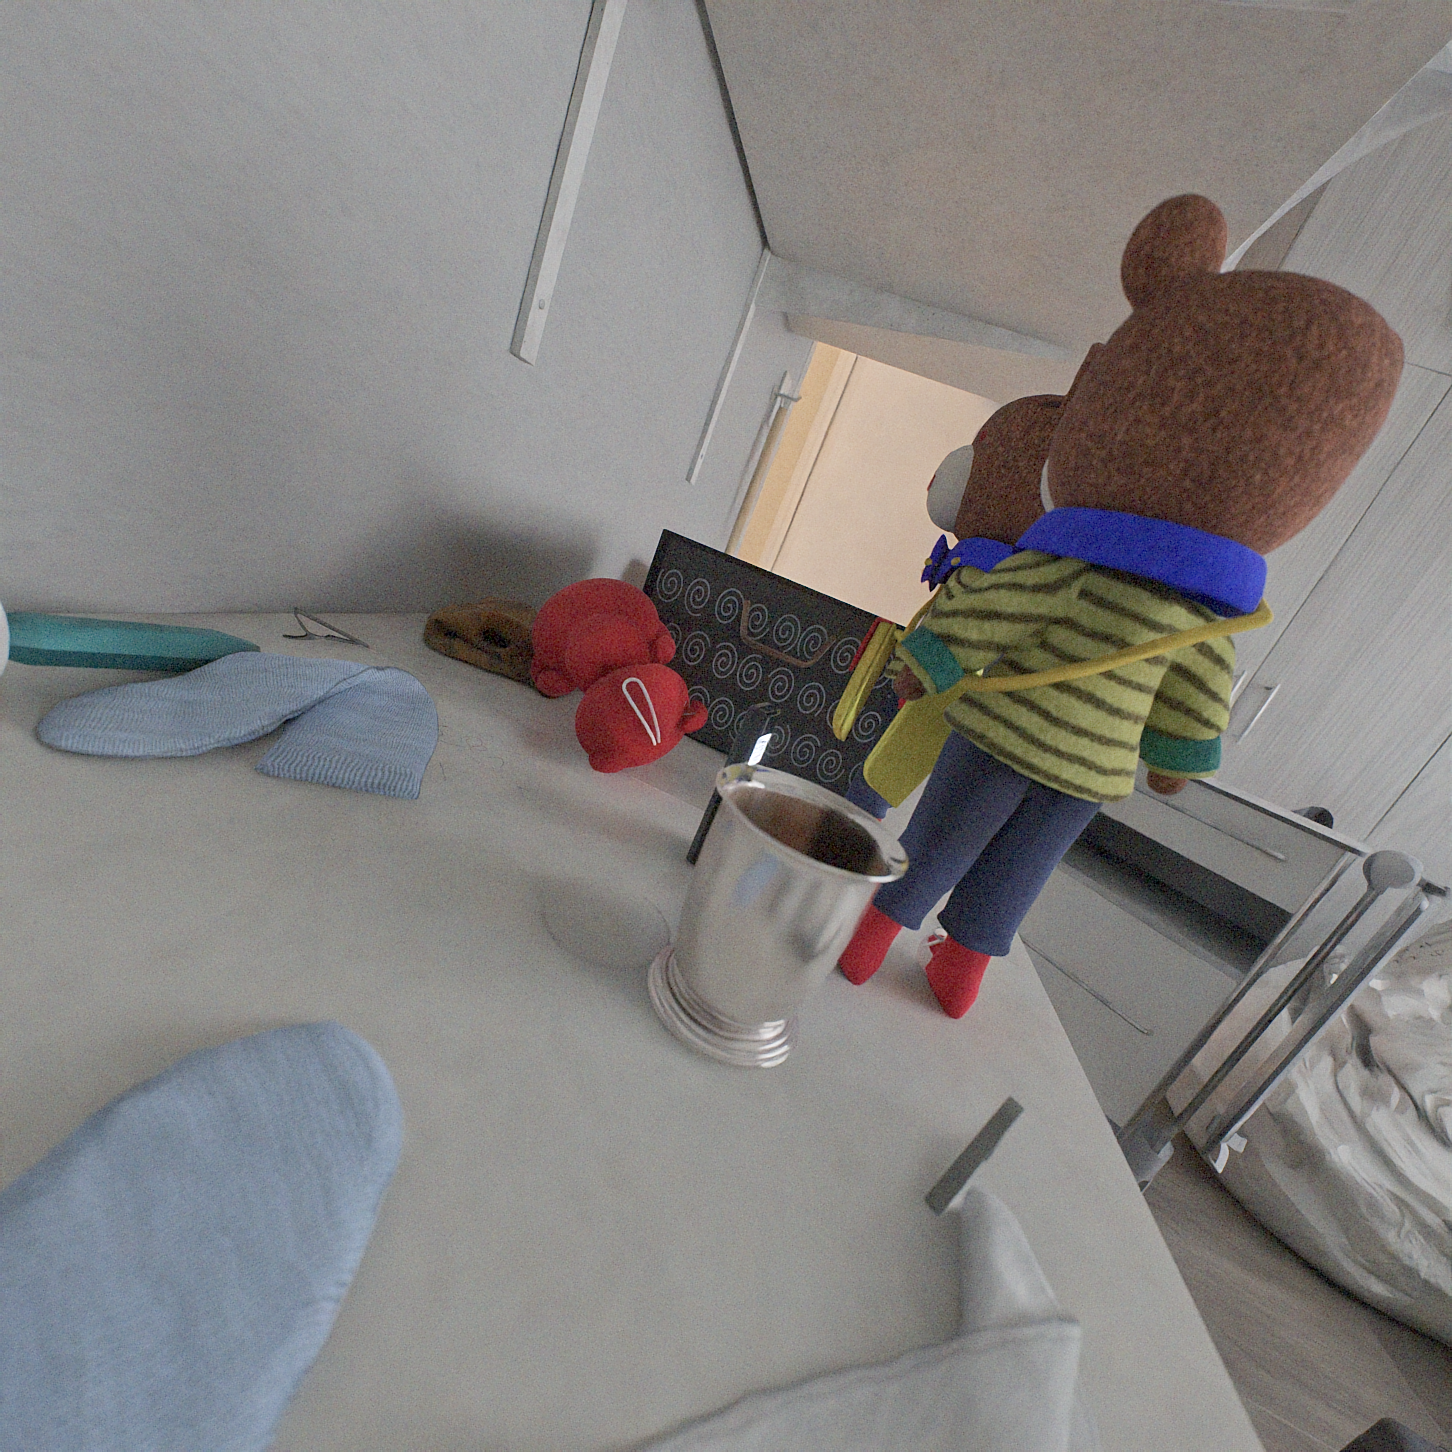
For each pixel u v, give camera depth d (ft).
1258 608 0.710
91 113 0.854
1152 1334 0.578
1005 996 1.070
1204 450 0.617
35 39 0.784
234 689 0.957
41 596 1.031
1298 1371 3.400
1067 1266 0.612
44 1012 0.474
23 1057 0.442
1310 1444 3.043
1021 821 0.845
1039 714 0.758
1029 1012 1.050
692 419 3.268
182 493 1.161
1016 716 0.767
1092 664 0.725
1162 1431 0.501
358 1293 0.393
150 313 1.005
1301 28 1.340
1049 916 4.098
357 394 1.409
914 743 0.963
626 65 1.747
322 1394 0.348
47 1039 0.458
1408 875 3.198
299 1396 0.344
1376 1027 4.547
